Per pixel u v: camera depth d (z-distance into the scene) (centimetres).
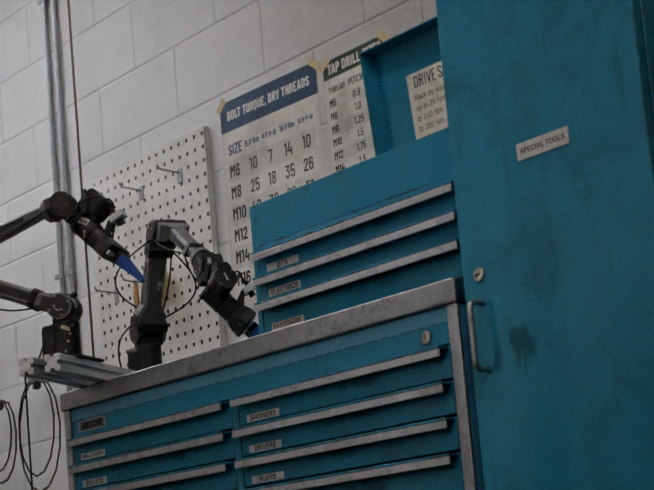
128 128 497.3
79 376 390.8
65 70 527.9
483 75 298.4
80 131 519.7
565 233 281.9
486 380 296.3
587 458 277.0
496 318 294.6
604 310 274.7
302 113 430.1
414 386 312.3
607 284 274.2
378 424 320.0
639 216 269.1
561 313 282.3
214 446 363.4
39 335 537.9
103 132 508.7
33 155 543.4
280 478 344.1
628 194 271.1
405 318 314.4
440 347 303.7
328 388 332.3
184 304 435.5
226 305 395.5
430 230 321.9
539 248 286.6
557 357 282.8
